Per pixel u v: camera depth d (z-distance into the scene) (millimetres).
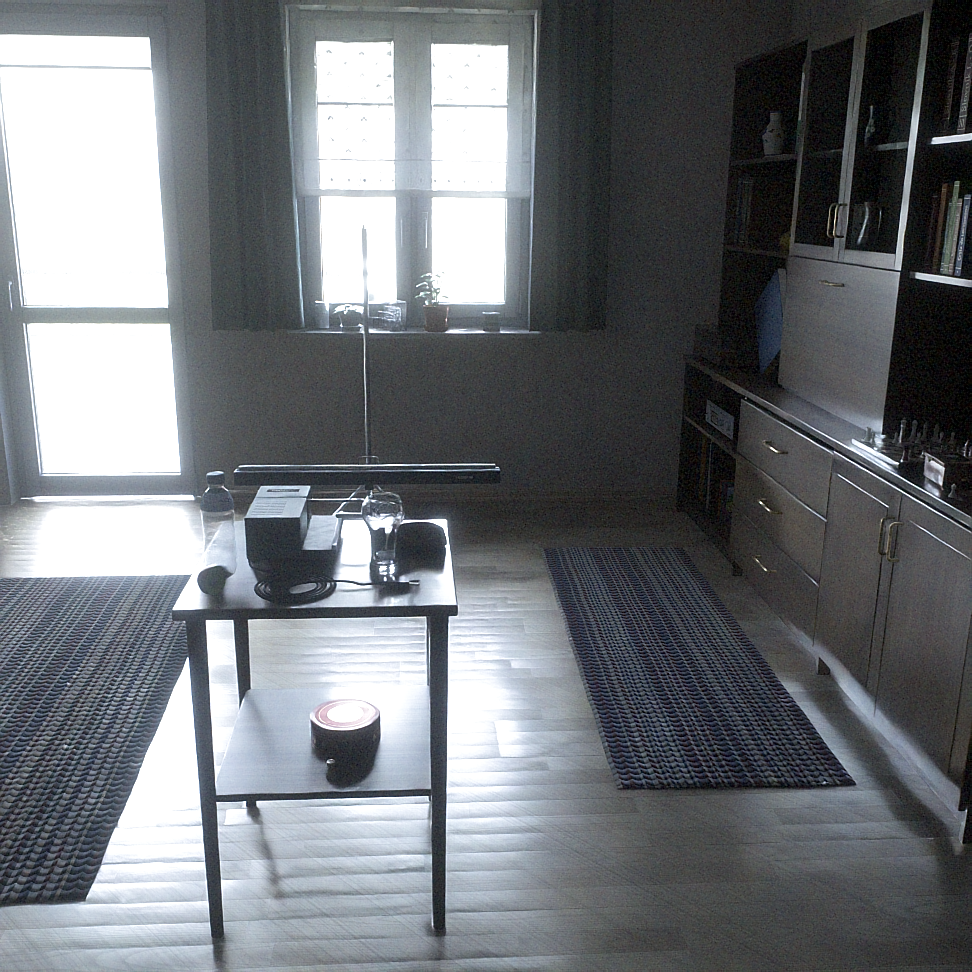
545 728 2946
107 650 3410
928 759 2550
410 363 4958
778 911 2195
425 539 2222
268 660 3359
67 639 3491
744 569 3946
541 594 3948
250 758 2163
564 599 3890
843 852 2397
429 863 2341
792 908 2205
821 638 3202
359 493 5101
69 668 3277
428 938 2103
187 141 4618
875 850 2406
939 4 2778
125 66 4633
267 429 4996
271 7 4310
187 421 5057
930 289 2983
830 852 2397
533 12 4622
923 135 2870
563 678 3256
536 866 2334
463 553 4397
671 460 5181
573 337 4979
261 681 3212
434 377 4984
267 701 2409
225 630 3588
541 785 2658
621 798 2604
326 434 5023
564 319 4733
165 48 4600
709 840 2437
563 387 5042
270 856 2359
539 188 4615
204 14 4483
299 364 4922
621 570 4203
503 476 5143
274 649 3441
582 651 3443
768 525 3677
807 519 3314
